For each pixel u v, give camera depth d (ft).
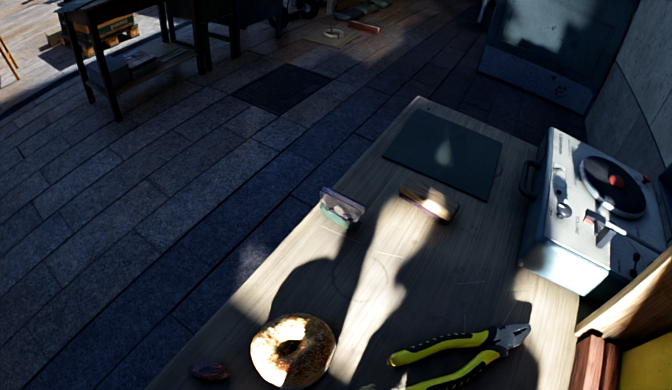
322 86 7.666
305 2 10.721
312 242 1.604
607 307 1.115
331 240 1.622
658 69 4.099
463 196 1.910
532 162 1.950
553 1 6.868
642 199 1.567
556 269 1.411
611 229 1.271
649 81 4.397
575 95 7.927
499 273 1.538
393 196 1.866
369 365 1.196
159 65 6.811
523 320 1.350
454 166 2.078
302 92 7.406
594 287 1.328
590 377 1.013
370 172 1.990
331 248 1.588
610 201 1.526
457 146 2.234
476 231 1.726
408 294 1.438
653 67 4.318
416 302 1.411
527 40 7.867
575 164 1.826
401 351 1.203
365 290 1.440
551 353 1.222
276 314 1.324
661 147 3.510
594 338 1.142
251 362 1.163
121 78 6.055
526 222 1.716
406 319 1.349
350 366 1.188
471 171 2.059
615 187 1.620
